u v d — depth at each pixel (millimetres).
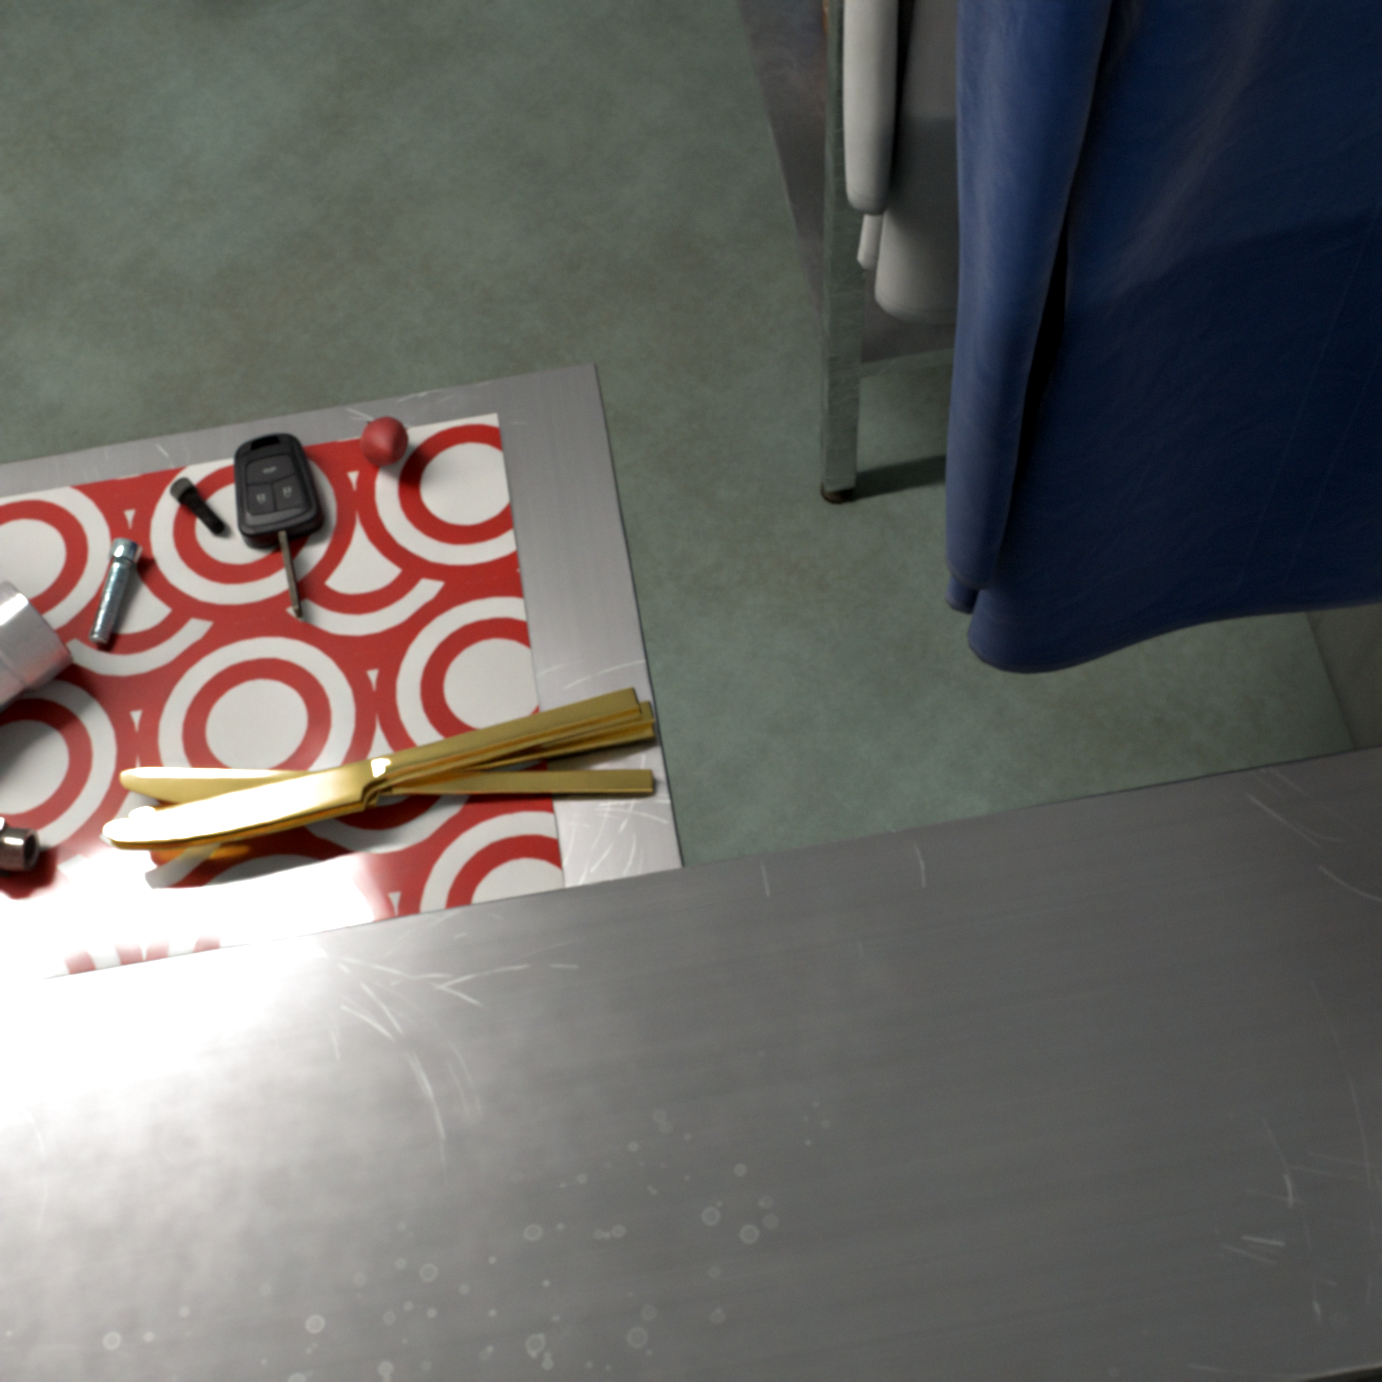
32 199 2387
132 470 913
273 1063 540
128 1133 534
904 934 546
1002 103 785
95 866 818
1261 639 1997
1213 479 1089
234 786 818
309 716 845
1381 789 556
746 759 1973
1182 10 723
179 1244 519
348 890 806
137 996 552
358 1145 528
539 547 878
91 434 2216
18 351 2279
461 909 558
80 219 2367
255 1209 522
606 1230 513
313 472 904
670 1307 503
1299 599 1208
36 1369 506
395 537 884
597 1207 516
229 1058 542
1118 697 1977
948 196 1218
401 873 808
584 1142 524
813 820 1937
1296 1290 495
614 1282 507
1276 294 963
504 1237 514
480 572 873
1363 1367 486
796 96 2055
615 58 2432
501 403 917
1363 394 1037
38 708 856
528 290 2270
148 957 798
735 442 2152
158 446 918
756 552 2085
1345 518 1129
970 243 904
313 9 2506
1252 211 901
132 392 2240
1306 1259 498
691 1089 529
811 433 2151
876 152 1174
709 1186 517
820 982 541
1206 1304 495
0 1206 527
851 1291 502
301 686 852
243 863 814
